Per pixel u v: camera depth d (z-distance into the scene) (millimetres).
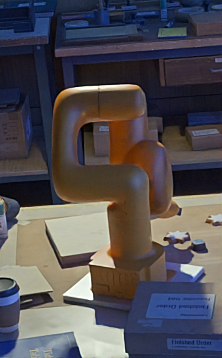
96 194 1895
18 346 1793
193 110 4718
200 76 3964
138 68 4623
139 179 1891
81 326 1885
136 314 1727
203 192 4309
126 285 1933
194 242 2160
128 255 1949
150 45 3859
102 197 1901
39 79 3952
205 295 1773
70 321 1906
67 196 1906
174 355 1685
